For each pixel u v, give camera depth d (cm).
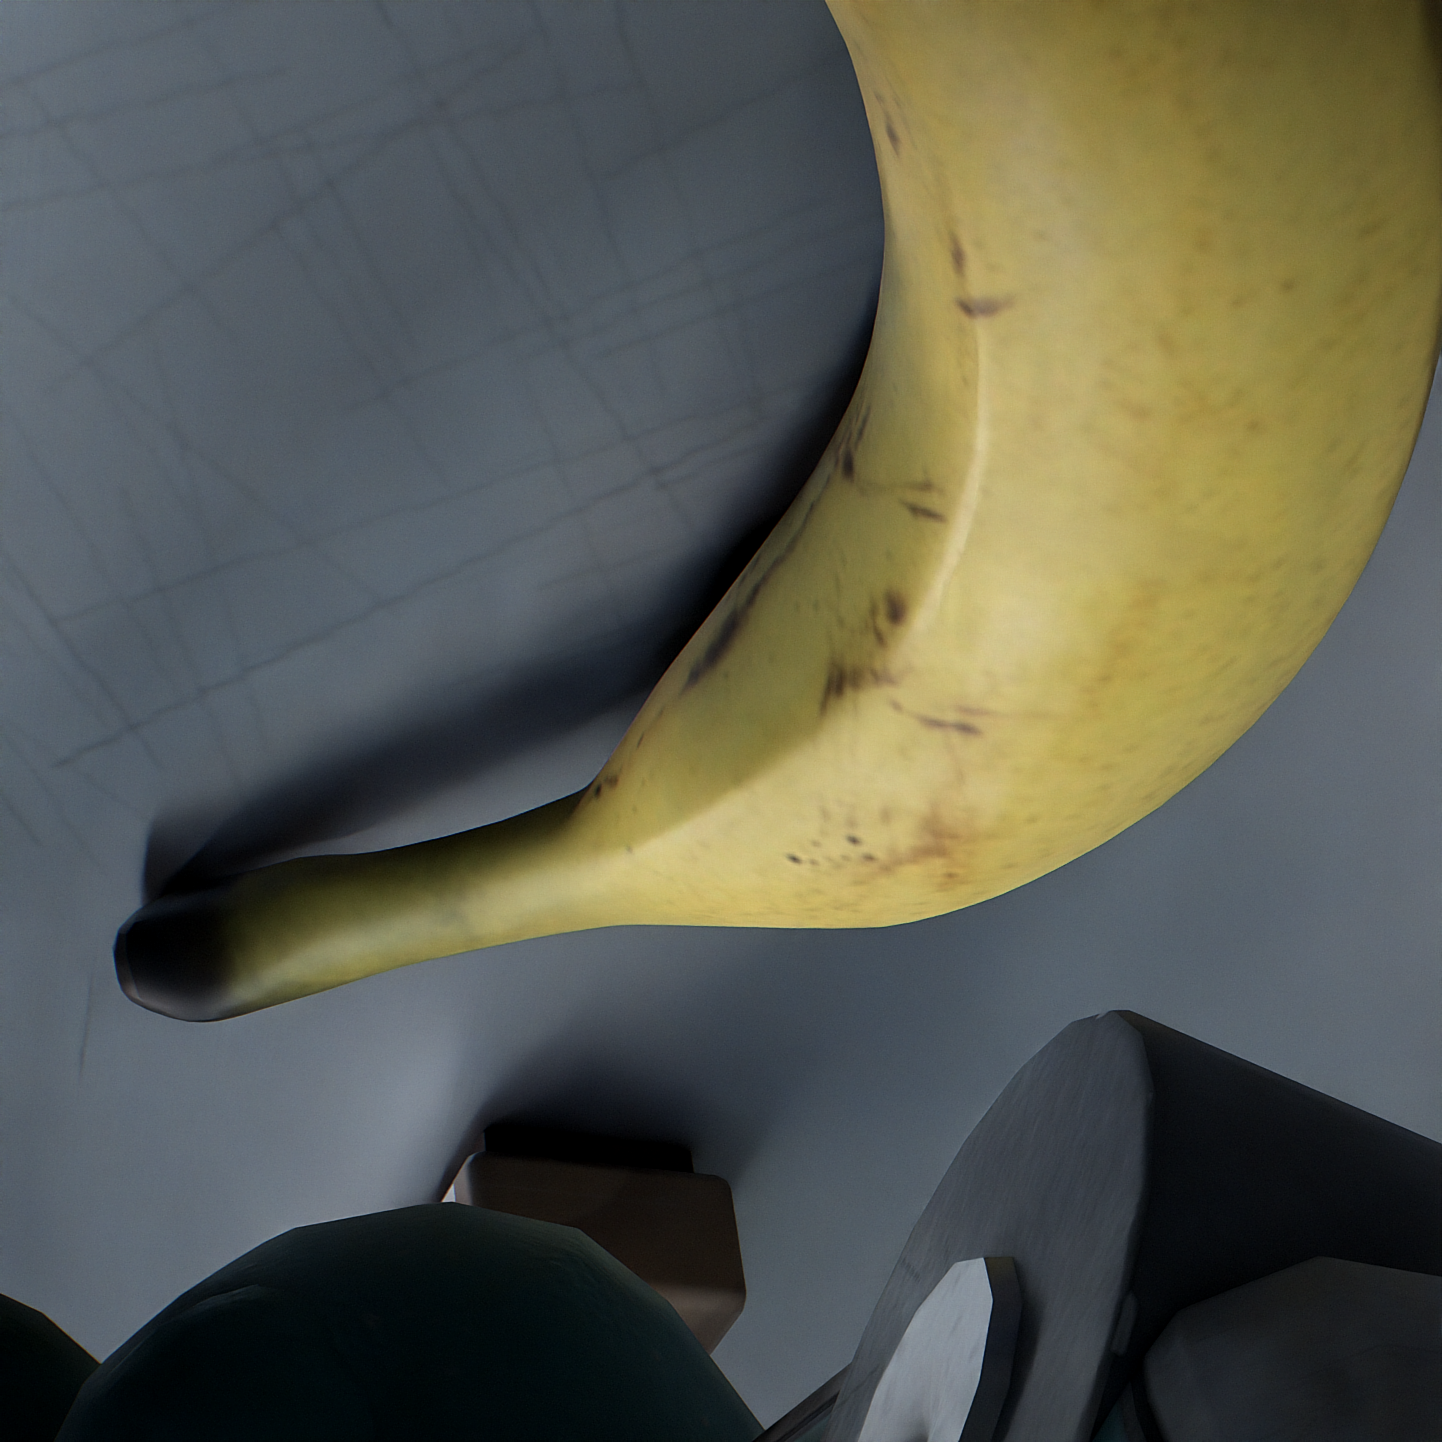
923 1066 36.9
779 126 26.2
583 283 27.1
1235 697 27.6
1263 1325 5.9
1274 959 36.5
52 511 28.0
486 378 27.7
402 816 31.9
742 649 28.3
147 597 29.0
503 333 27.4
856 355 28.3
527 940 33.8
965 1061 37.0
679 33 25.3
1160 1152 6.3
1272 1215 6.4
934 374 25.0
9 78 24.5
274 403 27.5
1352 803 34.6
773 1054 36.2
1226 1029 37.5
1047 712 27.1
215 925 31.3
